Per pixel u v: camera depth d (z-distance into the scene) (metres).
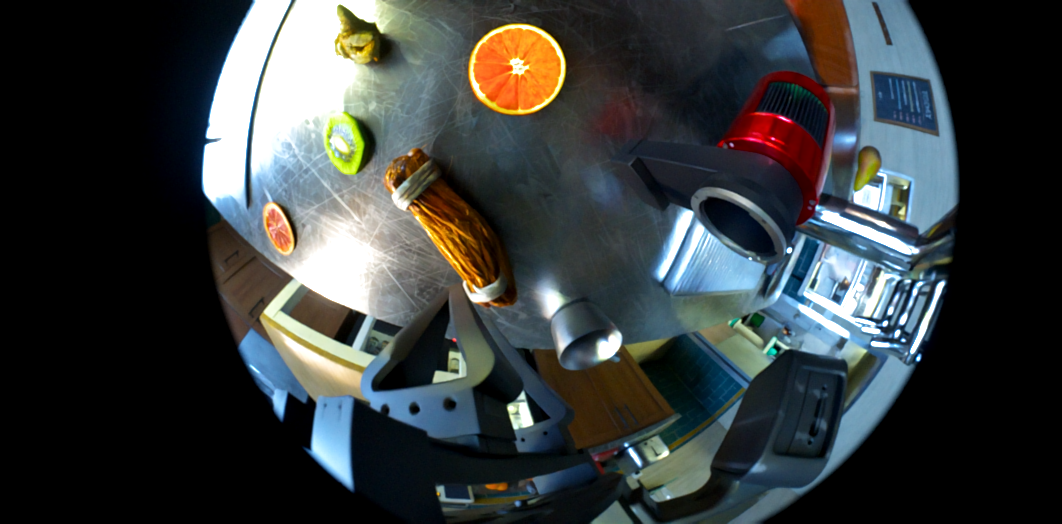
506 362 0.050
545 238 0.196
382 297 0.145
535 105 0.160
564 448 0.052
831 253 1.976
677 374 1.864
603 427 0.745
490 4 0.128
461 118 0.146
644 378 1.202
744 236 0.120
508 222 0.180
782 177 0.079
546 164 0.180
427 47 0.120
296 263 0.093
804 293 1.133
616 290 0.245
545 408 0.072
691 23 0.198
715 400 1.325
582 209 0.202
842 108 0.098
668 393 1.567
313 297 0.536
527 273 0.197
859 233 0.135
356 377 0.145
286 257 0.085
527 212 0.184
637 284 0.256
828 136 0.073
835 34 0.053
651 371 1.887
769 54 0.206
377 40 0.090
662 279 0.273
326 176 0.106
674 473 0.618
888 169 0.593
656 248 0.252
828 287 1.901
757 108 0.101
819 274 2.134
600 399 0.952
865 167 0.191
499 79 0.144
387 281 0.146
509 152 0.167
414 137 0.135
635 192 0.220
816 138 0.075
